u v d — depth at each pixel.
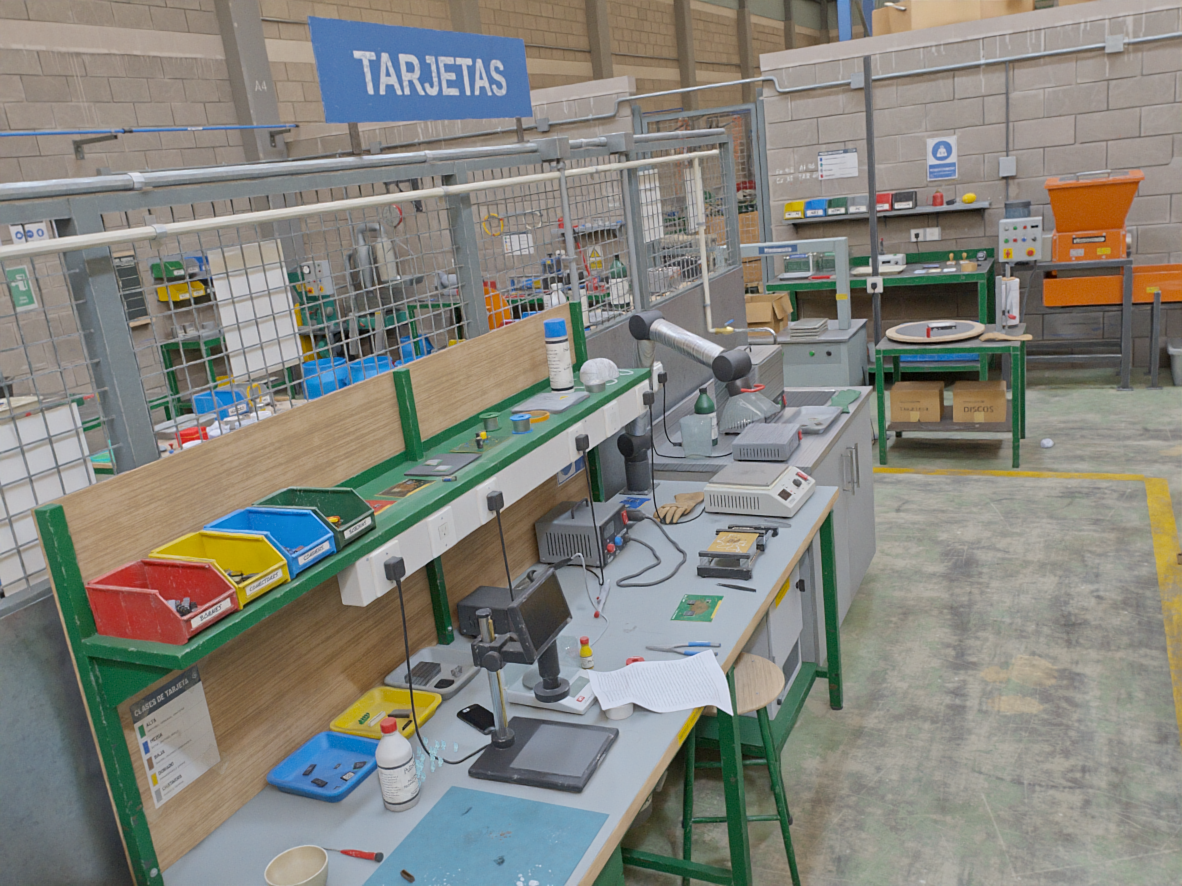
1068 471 5.492
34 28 7.878
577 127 8.707
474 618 2.509
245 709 1.950
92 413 5.620
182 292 8.879
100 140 8.072
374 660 2.302
